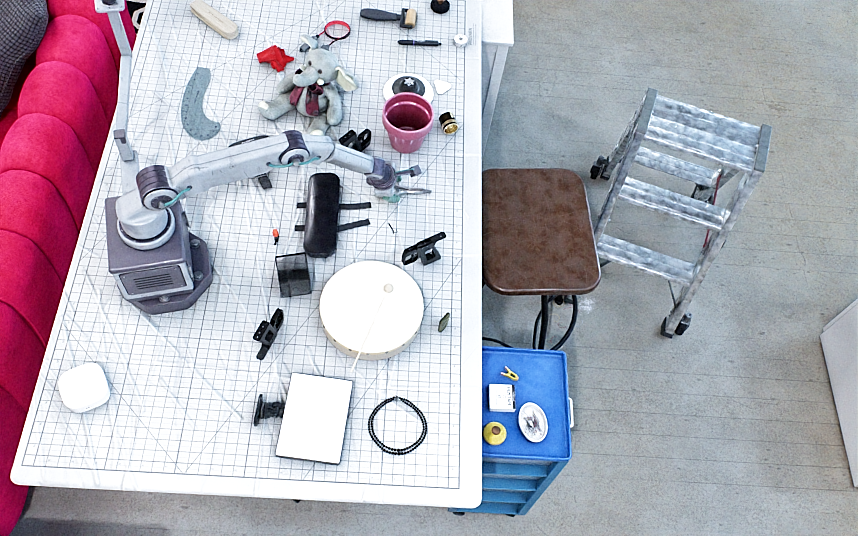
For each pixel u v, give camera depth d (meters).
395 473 1.842
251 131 2.280
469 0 2.617
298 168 2.232
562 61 3.814
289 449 1.820
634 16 4.008
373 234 2.148
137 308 1.985
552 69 3.784
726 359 3.116
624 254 2.963
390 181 2.028
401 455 1.863
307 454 1.820
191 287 1.934
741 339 3.165
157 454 1.816
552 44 3.864
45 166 2.541
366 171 1.927
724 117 2.713
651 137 2.642
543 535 2.729
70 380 1.844
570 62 3.816
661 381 3.047
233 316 1.997
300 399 1.880
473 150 2.316
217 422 1.863
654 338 3.134
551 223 2.483
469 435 1.901
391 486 1.826
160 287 1.895
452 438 1.894
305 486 1.810
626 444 2.912
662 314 3.189
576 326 3.130
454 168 2.279
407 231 2.162
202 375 1.916
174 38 2.426
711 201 3.362
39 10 2.689
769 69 3.908
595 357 3.072
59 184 2.601
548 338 3.094
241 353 1.951
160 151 2.220
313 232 2.093
